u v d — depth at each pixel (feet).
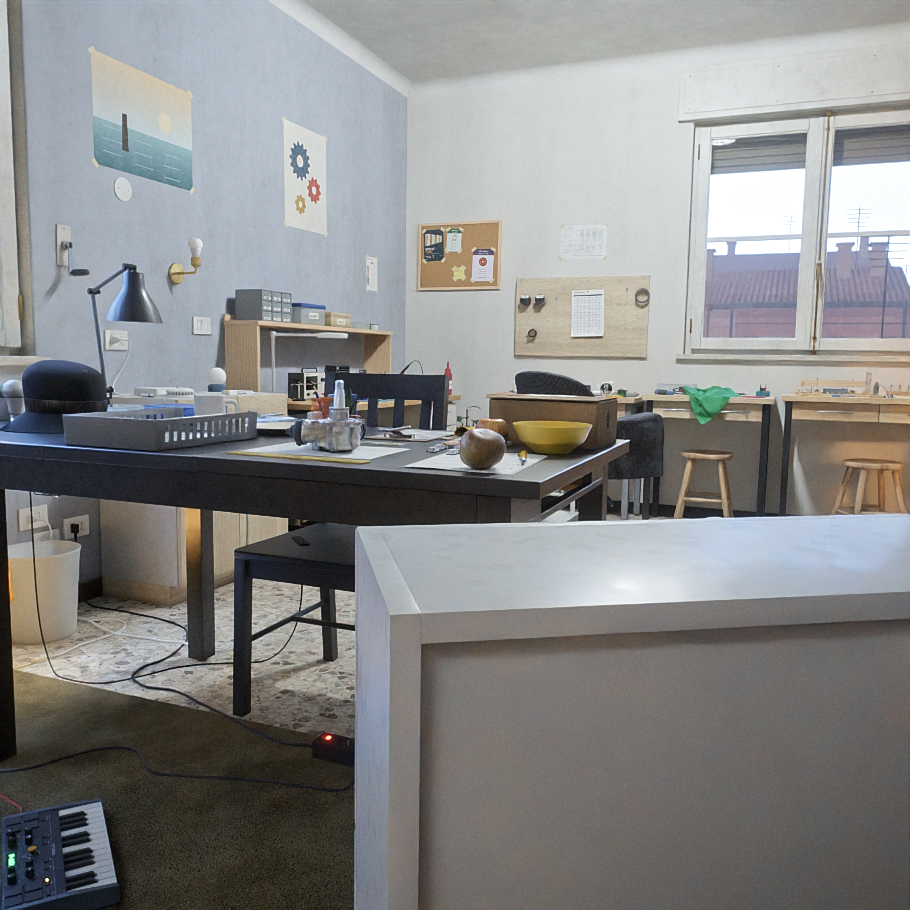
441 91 17.917
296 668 8.348
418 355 18.737
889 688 2.519
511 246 17.658
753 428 16.144
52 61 9.628
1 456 5.870
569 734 2.327
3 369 9.258
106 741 6.633
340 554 6.978
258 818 5.550
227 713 7.272
